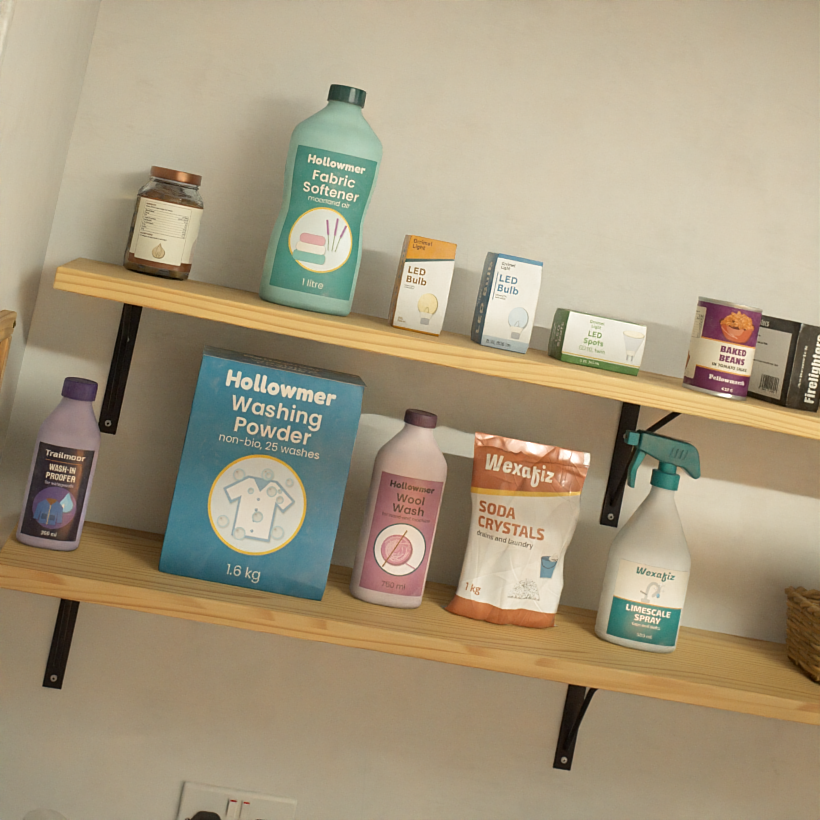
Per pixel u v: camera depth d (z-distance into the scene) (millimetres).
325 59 1576
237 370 1390
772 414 1398
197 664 1538
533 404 1599
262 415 1390
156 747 1529
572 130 1615
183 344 1545
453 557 1581
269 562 1386
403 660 1570
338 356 1569
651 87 1630
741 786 1622
